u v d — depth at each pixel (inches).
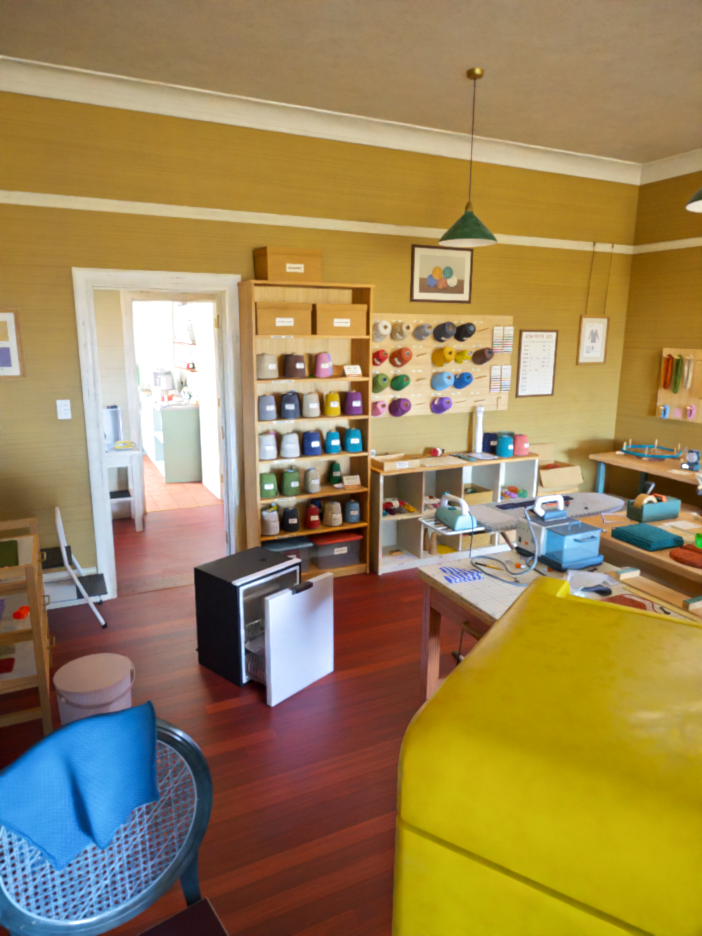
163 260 155.79
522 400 214.49
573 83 141.47
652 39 119.78
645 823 26.39
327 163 168.75
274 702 119.81
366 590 173.07
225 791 97.73
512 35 118.61
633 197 217.73
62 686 102.41
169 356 361.01
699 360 200.16
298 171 165.82
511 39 120.25
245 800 95.91
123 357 225.87
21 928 50.40
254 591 131.69
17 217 140.72
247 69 135.23
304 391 177.95
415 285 187.23
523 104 154.93
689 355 203.73
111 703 103.60
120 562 192.14
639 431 226.65
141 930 75.13
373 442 192.35
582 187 207.32
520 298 205.47
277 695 120.16
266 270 156.24
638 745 30.37
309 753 106.61
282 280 157.46
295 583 121.96
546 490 207.92
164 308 354.56
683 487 212.55
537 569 104.43
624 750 29.98
